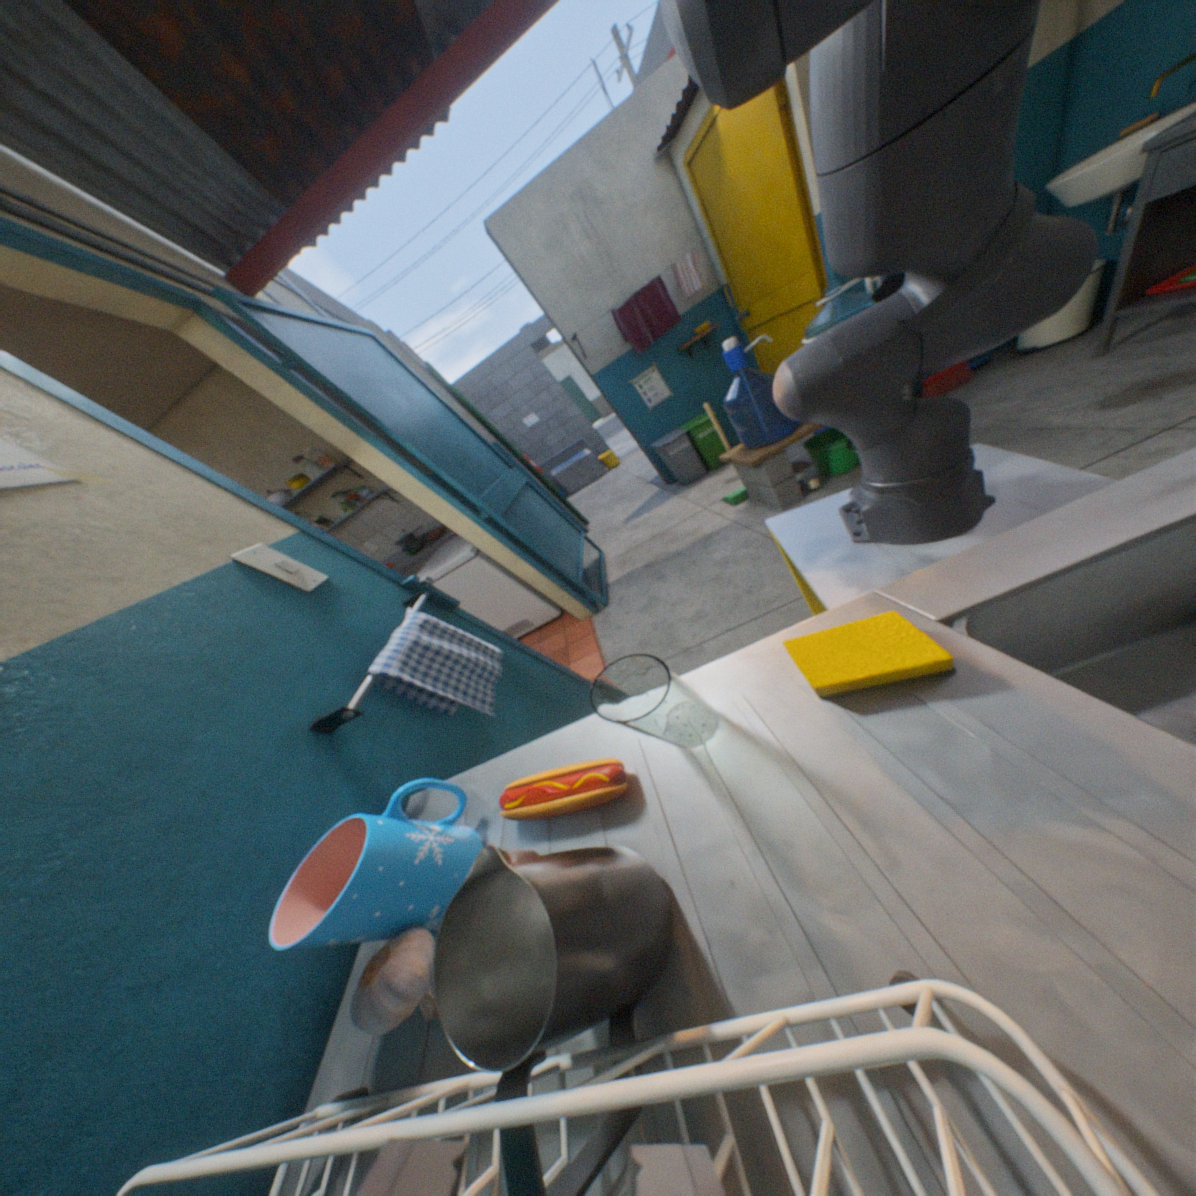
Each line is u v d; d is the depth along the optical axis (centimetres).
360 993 22.6
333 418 124.9
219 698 39.0
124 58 78.5
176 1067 23.2
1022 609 28.9
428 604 82.1
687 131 176.9
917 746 22.5
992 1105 13.1
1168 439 111.9
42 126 79.9
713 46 16.5
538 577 189.1
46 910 23.5
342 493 268.3
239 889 30.5
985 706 22.2
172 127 90.8
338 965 31.8
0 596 31.9
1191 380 124.2
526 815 31.1
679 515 265.3
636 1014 19.8
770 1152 14.6
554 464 574.6
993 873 17.1
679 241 218.9
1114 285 140.8
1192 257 138.3
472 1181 18.1
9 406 43.5
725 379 277.3
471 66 108.7
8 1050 20.0
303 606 55.7
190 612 42.8
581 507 442.6
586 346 246.9
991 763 20.1
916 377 36.8
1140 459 111.6
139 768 31.0
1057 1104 12.5
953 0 17.3
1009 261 27.4
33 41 70.2
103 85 79.8
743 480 211.3
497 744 67.1
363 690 47.4
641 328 234.7
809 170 147.3
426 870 28.3
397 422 142.2
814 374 37.2
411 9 95.7
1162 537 25.5
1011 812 18.3
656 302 227.0
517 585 210.2
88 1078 21.0
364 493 277.2
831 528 64.7
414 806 43.5
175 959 25.9
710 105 159.4
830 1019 15.2
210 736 36.1
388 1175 5.5
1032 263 27.7
